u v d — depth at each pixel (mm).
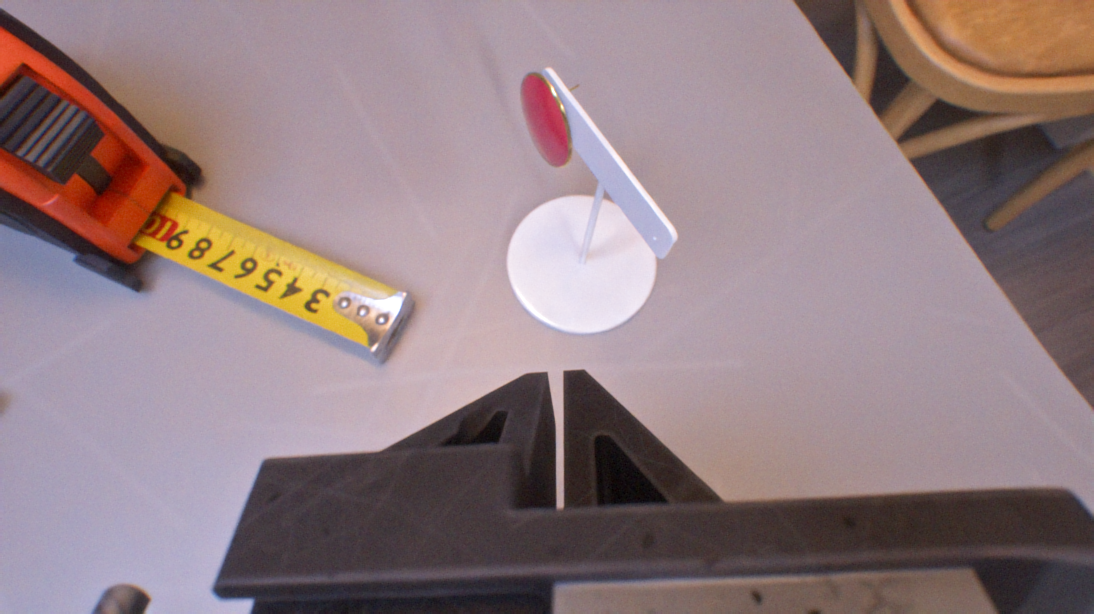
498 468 75
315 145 279
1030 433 253
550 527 69
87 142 208
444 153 280
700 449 247
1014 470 249
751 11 309
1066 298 1046
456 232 270
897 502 67
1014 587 65
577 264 263
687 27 305
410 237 268
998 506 65
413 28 299
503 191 276
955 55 641
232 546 72
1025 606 68
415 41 297
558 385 252
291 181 274
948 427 253
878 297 268
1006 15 629
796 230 276
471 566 67
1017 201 1001
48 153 196
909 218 279
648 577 66
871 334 263
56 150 197
